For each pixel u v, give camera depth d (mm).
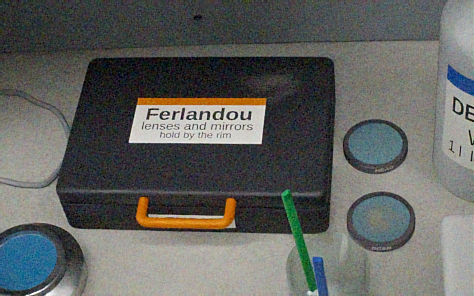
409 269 798
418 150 874
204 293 804
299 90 862
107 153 839
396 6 928
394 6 928
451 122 775
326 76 869
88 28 976
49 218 869
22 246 821
